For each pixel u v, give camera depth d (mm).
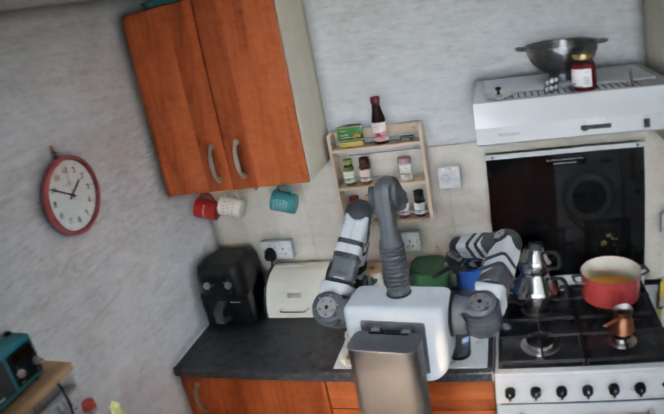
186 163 2136
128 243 1984
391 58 2105
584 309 2027
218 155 2086
